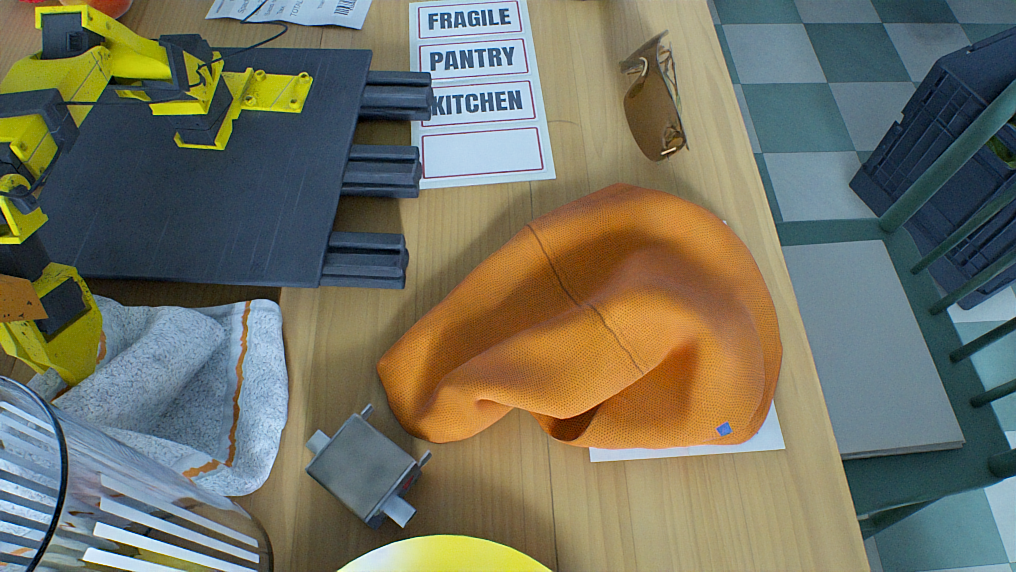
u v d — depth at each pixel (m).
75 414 0.315
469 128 0.546
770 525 0.387
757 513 0.390
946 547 1.069
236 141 0.492
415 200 0.510
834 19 1.740
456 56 0.588
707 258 0.473
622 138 0.540
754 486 0.398
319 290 0.470
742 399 0.394
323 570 0.376
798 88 1.607
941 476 0.691
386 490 0.371
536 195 0.511
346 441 0.385
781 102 1.583
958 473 0.692
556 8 0.623
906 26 1.727
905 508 0.839
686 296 0.411
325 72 0.528
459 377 0.400
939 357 0.761
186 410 0.421
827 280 0.789
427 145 0.536
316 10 0.625
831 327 0.758
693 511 0.392
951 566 1.053
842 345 0.746
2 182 0.270
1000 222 1.143
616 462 0.407
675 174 0.521
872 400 0.712
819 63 1.652
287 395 0.419
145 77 0.410
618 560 0.378
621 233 0.473
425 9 0.622
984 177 1.138
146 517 0.242
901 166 1.299
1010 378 1.219
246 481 0.374
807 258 0.805
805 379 0.433
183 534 0.269
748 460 0.407
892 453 0.690
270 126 0.499
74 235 0.451
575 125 0.547
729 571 0.374
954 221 1.233
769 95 1.595
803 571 0.373
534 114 0.552
